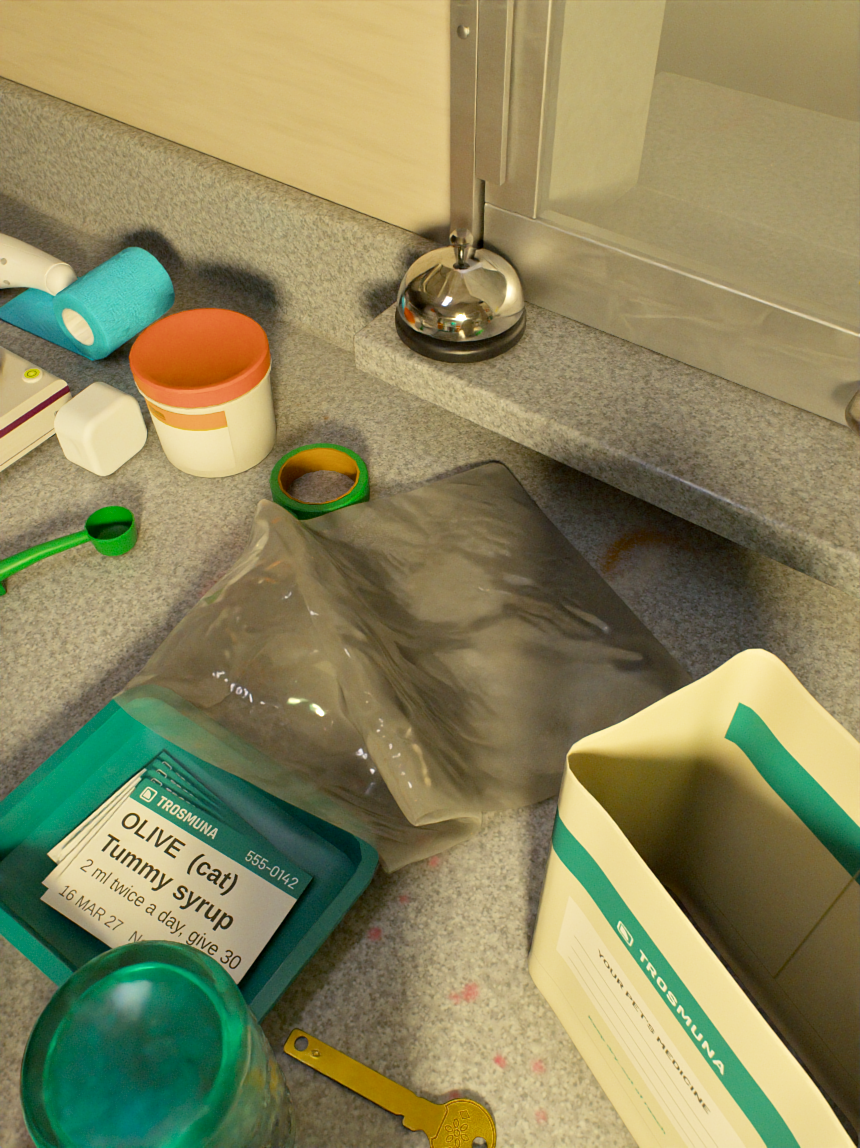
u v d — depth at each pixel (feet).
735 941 1.406
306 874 1.522
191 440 2.048
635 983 1.057
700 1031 0.947
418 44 1.861
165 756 1.679
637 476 1.714
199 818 1.585
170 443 2.088
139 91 2.427
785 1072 0.818
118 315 2.336
